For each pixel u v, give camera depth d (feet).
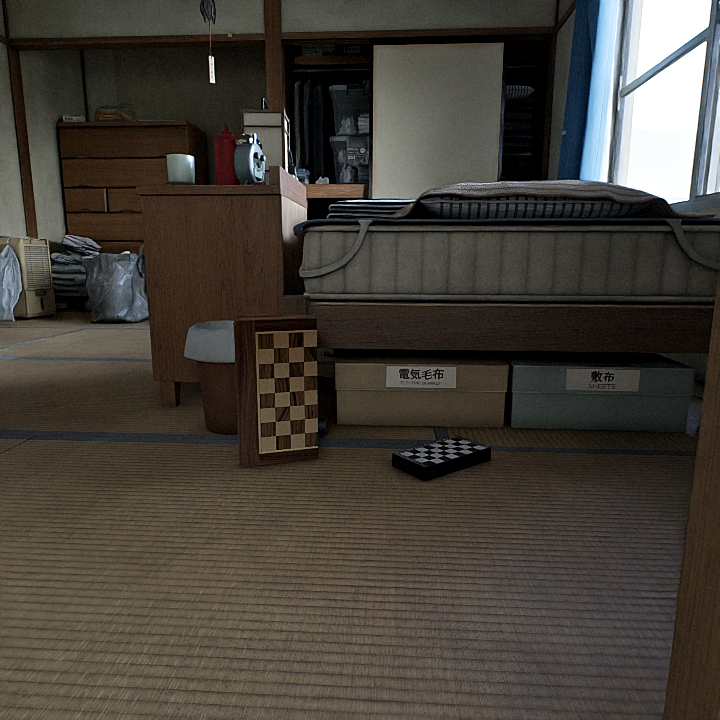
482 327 4.146
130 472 3.561
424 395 4.501
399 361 4.553
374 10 12.208
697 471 0.603
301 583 2.356
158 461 3.754
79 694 1.755
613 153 9.290
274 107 12.673
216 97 15.841
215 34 12.472
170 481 3.421
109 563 2.505
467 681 1.815
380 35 12.246
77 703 1.720
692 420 4.744
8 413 4.887
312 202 16.124
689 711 0.612
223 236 4.766
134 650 1.952
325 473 3.555
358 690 1.775
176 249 4.814
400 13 12.186
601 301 4.258
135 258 11.483
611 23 8.124
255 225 4.731
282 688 1.783
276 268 4.788
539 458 3.834
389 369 4.457
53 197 14.652
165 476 3.498
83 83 15.954
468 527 2.850
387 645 1.982
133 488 3.316
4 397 5.440
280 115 5.448
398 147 12.743
